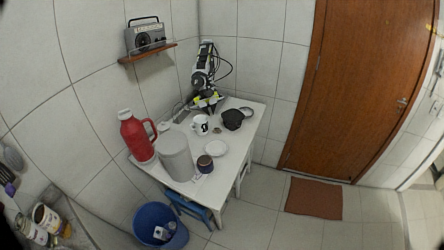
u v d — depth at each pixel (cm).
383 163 88.3
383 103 70.0
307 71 85.1
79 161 39.0
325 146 108.0
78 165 38.3
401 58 50.5
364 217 81.5
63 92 30.9
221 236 89.5
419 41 37.1
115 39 46.5
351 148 98.0
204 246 81.6
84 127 41.3
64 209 23.8
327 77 82.3
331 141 103.4
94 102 44.6
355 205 95.1
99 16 35.9
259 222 99.1
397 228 54.3
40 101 22.4
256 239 86.8
